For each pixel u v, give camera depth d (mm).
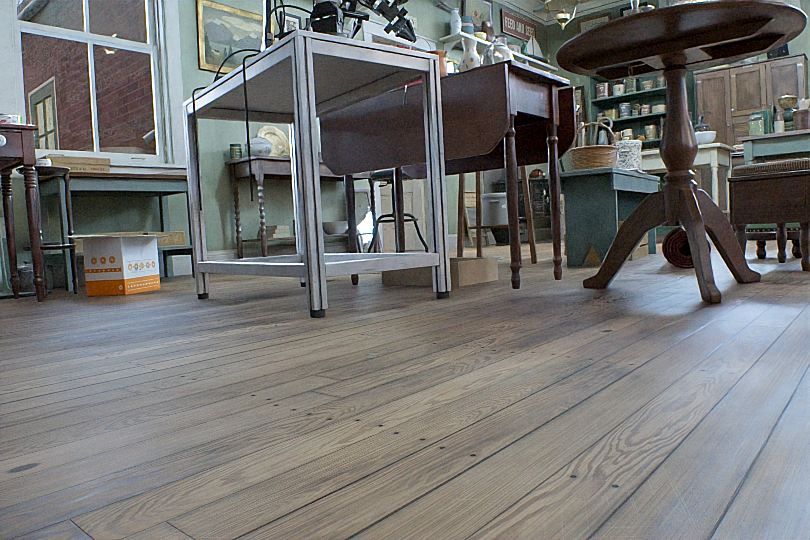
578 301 1561
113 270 2560
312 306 1524
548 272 2536
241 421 686
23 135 2389
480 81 1873
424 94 1775
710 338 994
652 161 4804
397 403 727
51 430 681
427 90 1774
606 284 1809
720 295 1374
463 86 1917
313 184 1516
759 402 641
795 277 1813
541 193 6670
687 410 632
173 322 1588
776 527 381
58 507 472
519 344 1045
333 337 1223
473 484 483
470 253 4810
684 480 463
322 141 2386
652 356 892
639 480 470
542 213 6687
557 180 2153
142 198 3762
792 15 1369
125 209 3679
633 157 3332
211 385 867
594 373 814
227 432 649
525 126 2315
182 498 483
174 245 3447
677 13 1339
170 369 992
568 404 682
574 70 1818
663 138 1638
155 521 443
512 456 538
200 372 958
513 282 1952
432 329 1255
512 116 1912
